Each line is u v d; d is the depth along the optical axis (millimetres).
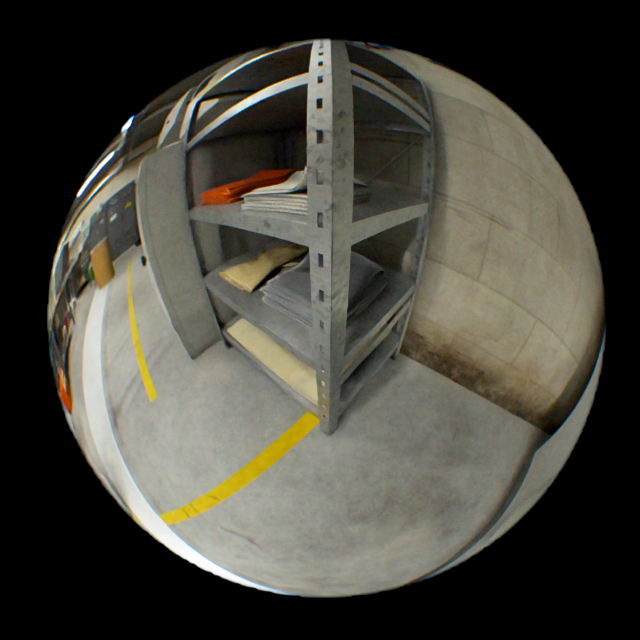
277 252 681
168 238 522
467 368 647
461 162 339
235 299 543
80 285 1485
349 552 257
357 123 428
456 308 587
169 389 667
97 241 1572
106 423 387
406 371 770
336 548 276
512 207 304
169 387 675
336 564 203
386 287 581
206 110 353
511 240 360
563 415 234
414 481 451
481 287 496
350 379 636
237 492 419
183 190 448
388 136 419
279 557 220
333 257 245
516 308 430
